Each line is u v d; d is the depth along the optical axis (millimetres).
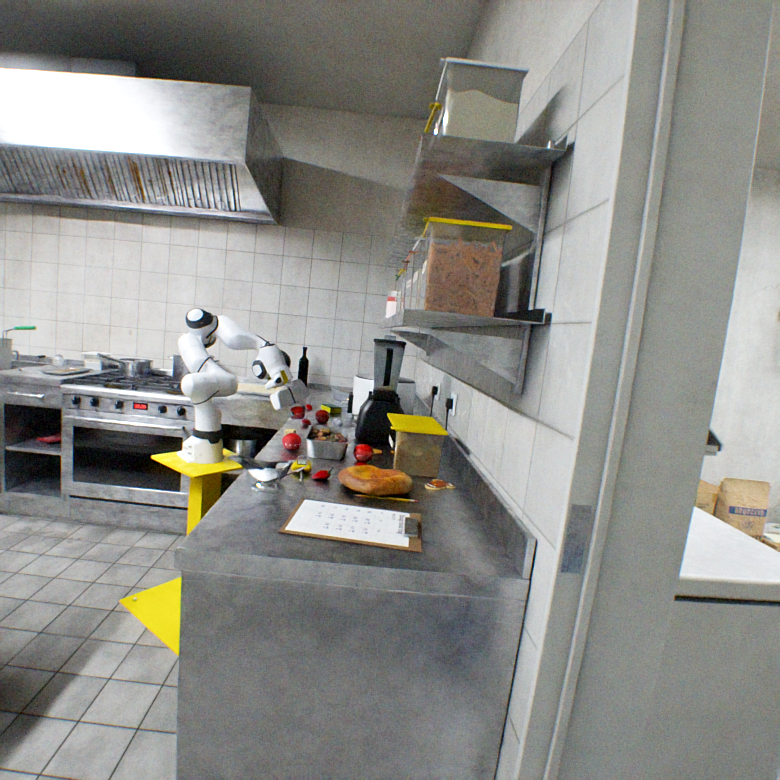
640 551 787
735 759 1149
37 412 3029
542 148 910
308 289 3294
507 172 1064
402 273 1957
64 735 1422
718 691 1121
